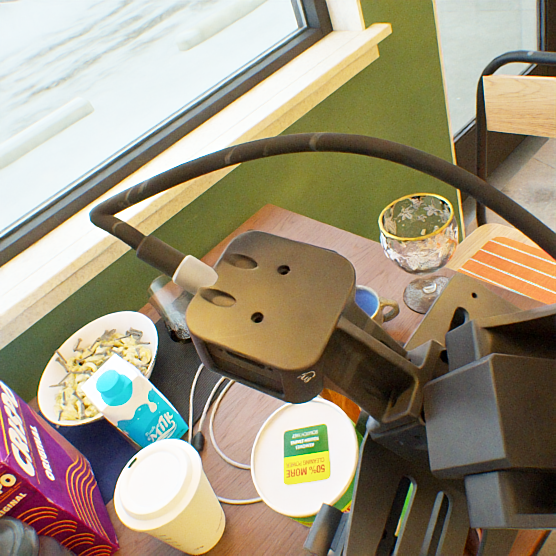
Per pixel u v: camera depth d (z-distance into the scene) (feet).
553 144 6.882
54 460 2.013
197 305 0.571
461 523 0.627
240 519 1.978
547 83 3.197
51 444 2.092
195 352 2.679
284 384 0.542
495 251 3.814
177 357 2.694
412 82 4.537
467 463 0.471
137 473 1.803
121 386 2.015
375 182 4.639
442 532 0.624
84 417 2.414
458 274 0.786
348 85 4.051
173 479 1.741
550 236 0.521
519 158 6.864
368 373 0.584
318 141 0.552
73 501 1.909
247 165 3.661
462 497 0.641
